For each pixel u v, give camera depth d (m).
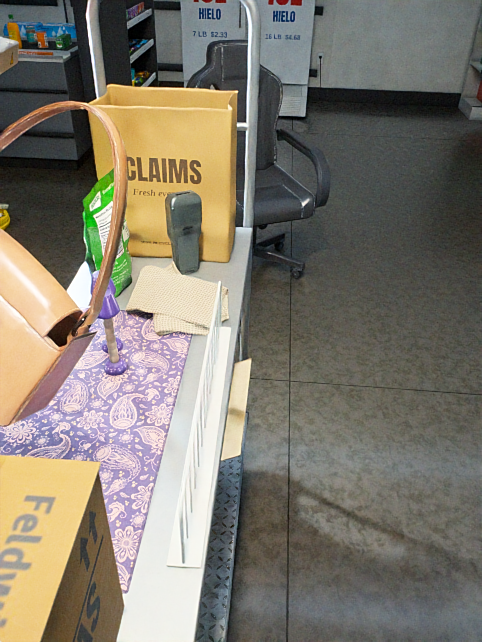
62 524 0.464
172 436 0.890
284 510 1.926
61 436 0.883
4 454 0.851
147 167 1.229
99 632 0.552
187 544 0.733
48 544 0.449
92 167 4.555
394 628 1.609
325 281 3.171
